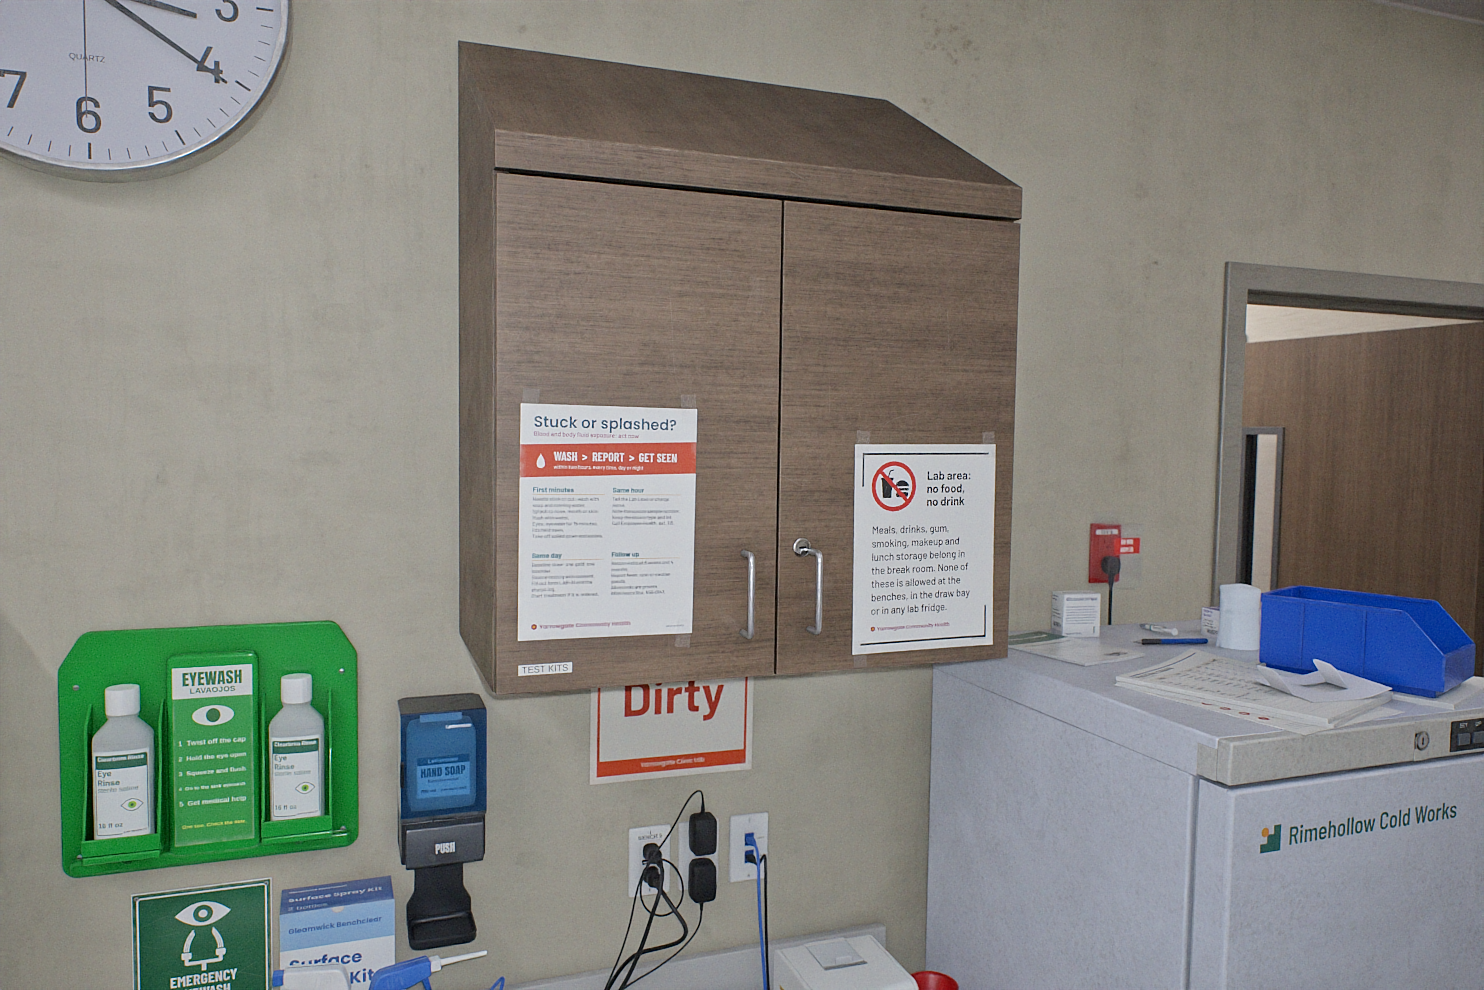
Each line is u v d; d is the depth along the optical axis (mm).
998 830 1651
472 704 1570
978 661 1699
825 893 1883
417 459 1593
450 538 1617
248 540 1518
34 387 1415
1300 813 1257
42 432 1421
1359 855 1297
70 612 1446
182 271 1468
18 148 1342
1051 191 1959
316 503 1547
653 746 1752
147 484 1469
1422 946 1346
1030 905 1576
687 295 1308
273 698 1532
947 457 1451
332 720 1562
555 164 1242
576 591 1281
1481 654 2658
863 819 1901
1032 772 1569
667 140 1319
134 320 1451
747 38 1734
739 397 1341
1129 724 1375
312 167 1518
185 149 1407
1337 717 1304
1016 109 1922
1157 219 2048
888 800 1917
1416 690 1426
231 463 1504
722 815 1804
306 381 1532
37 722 1440
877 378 1408
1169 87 2039
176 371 1473
